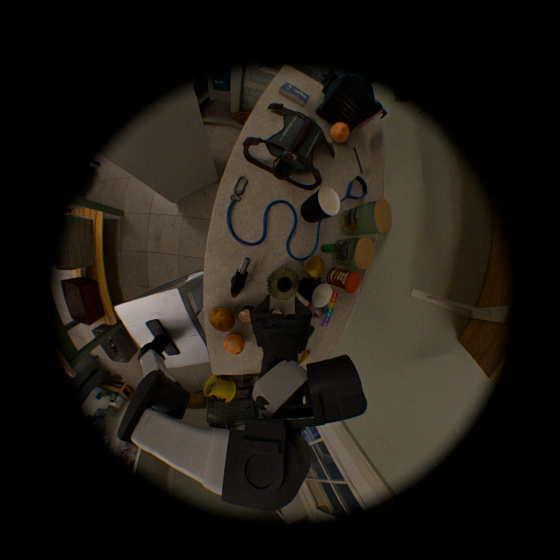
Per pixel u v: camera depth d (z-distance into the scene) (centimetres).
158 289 46.3
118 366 74.6
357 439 22.8
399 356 23.3
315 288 29.0
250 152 18.8
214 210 22.6
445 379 9.8
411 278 23.4
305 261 37.1
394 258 28.6
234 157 18.2
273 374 10.7
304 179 26.5
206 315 31.4
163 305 29.2
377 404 23.7
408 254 24.1
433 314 16.8
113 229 42.7
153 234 66.6
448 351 11.4
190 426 6.2
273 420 5.9
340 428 30.5
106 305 46.4
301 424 6.0
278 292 33.4
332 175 28.3
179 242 80.6
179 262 86.6
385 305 31.1
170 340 33.1
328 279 41.3
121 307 21.6
